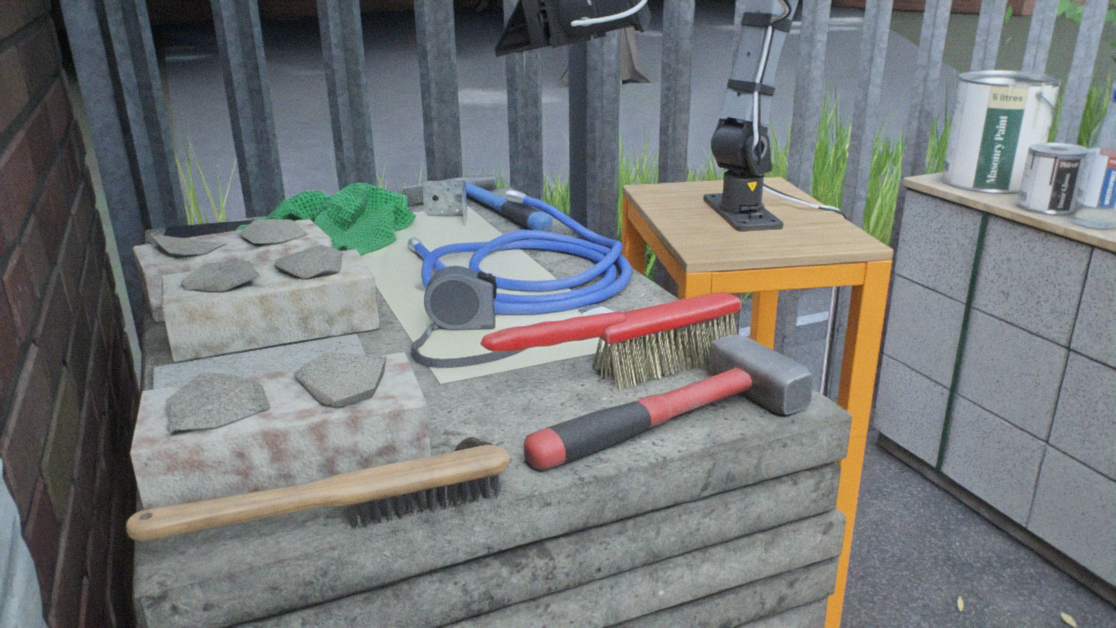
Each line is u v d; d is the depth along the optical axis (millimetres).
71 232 1132
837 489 818
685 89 1675
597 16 1133
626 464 722
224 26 1329
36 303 836
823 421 786
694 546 771
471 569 686
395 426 690
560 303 1014
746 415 794
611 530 729
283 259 982
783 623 864
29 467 690
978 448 1842
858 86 1840
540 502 690
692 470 741
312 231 1108
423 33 1449
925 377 1950
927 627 1590
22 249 817
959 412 1873
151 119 1342
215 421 659
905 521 1877
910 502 1941
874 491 1979
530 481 702
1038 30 1963
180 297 906
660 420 758
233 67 1356
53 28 1344
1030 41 1977
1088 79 2079
